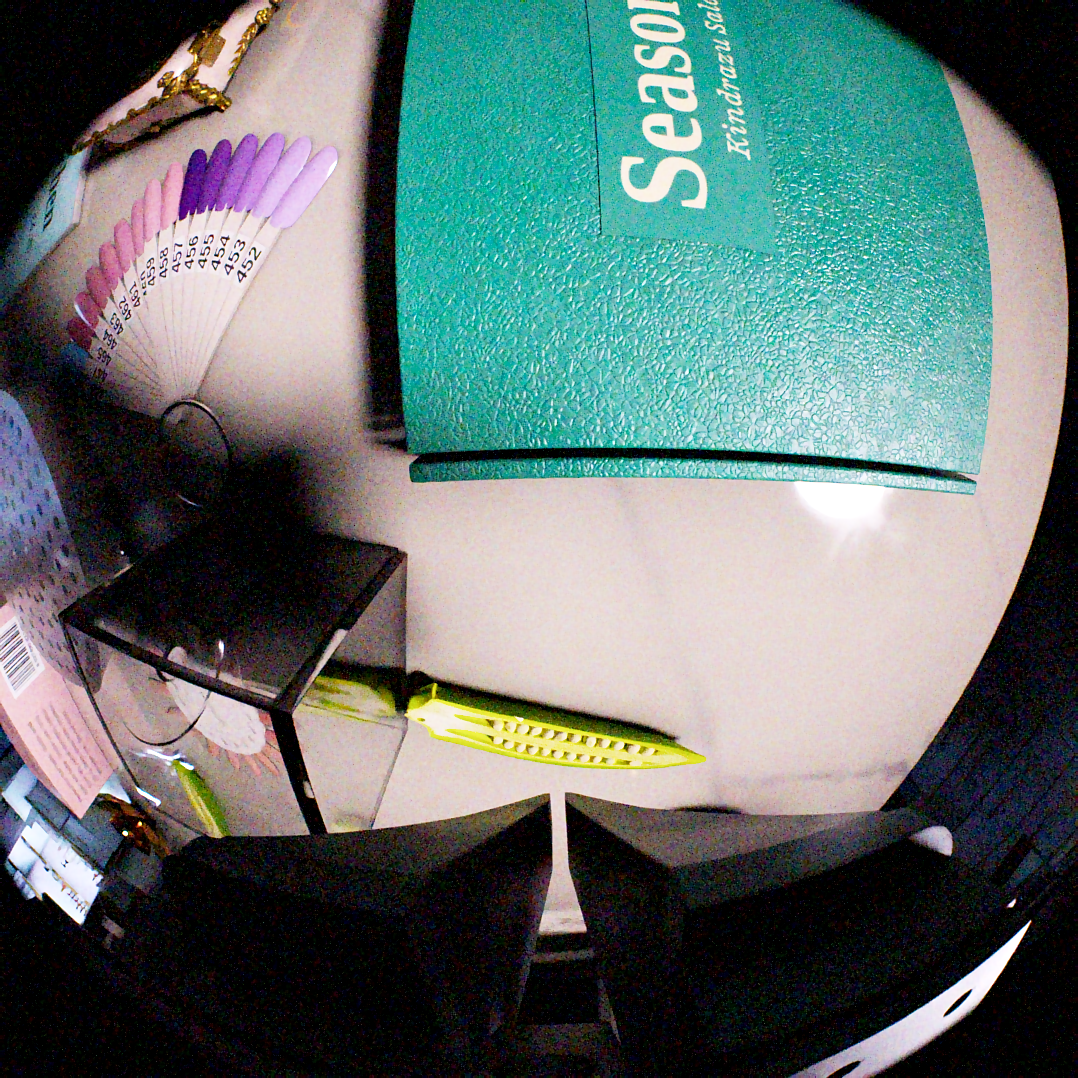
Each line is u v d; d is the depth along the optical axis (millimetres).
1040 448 108
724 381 91
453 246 80
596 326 87
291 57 59
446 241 79
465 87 61
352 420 118
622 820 54
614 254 80
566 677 154
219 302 98
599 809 67
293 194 85
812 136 61
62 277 81
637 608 142
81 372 99
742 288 81
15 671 135
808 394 90
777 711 162
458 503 128
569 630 145
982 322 75
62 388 99
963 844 809
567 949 302
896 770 189
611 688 156
